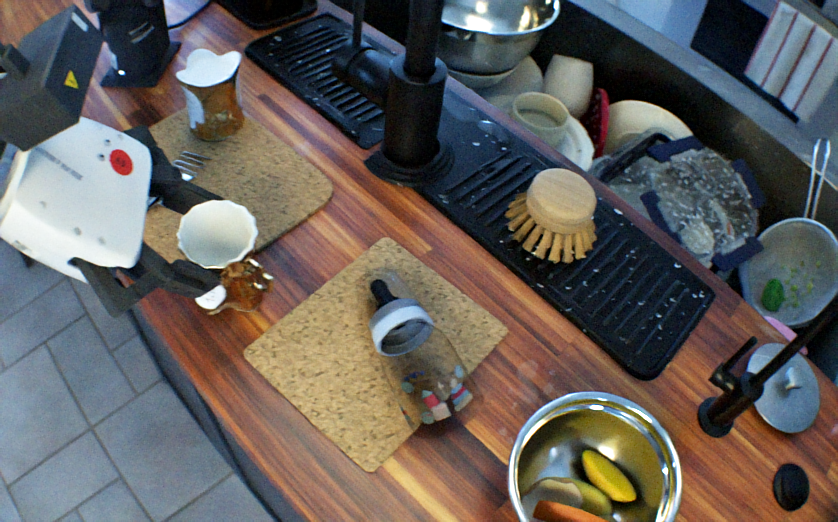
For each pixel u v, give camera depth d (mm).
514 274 520
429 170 575
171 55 672
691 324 496
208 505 1201
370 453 407
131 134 400
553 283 515
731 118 824
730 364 403
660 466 373
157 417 1314
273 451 403
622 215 575
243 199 538
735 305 522
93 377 1350
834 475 411
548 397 450
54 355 1369
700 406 448
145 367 1390
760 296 789
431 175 575
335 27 734
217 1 768
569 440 416
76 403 1301
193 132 581
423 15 459
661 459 374
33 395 1289
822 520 384
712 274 543
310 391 432
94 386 1336
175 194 421
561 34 996
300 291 489
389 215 548
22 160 288
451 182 578
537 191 508
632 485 393
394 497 392
